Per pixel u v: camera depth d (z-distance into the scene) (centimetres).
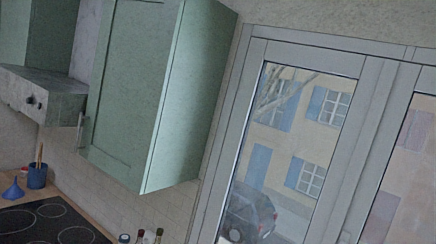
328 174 94.9
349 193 90.3
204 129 117.7
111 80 106.9
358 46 89.5
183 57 94.5
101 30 108.7
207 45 102.8
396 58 83.8
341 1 91.8
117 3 104.5
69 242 142.3
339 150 93.0
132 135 100.6
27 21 144.1
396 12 83.3
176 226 131.1
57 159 190.5
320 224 96.5
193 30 94.6
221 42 109.2
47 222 152.8
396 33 83.3
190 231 128.2
